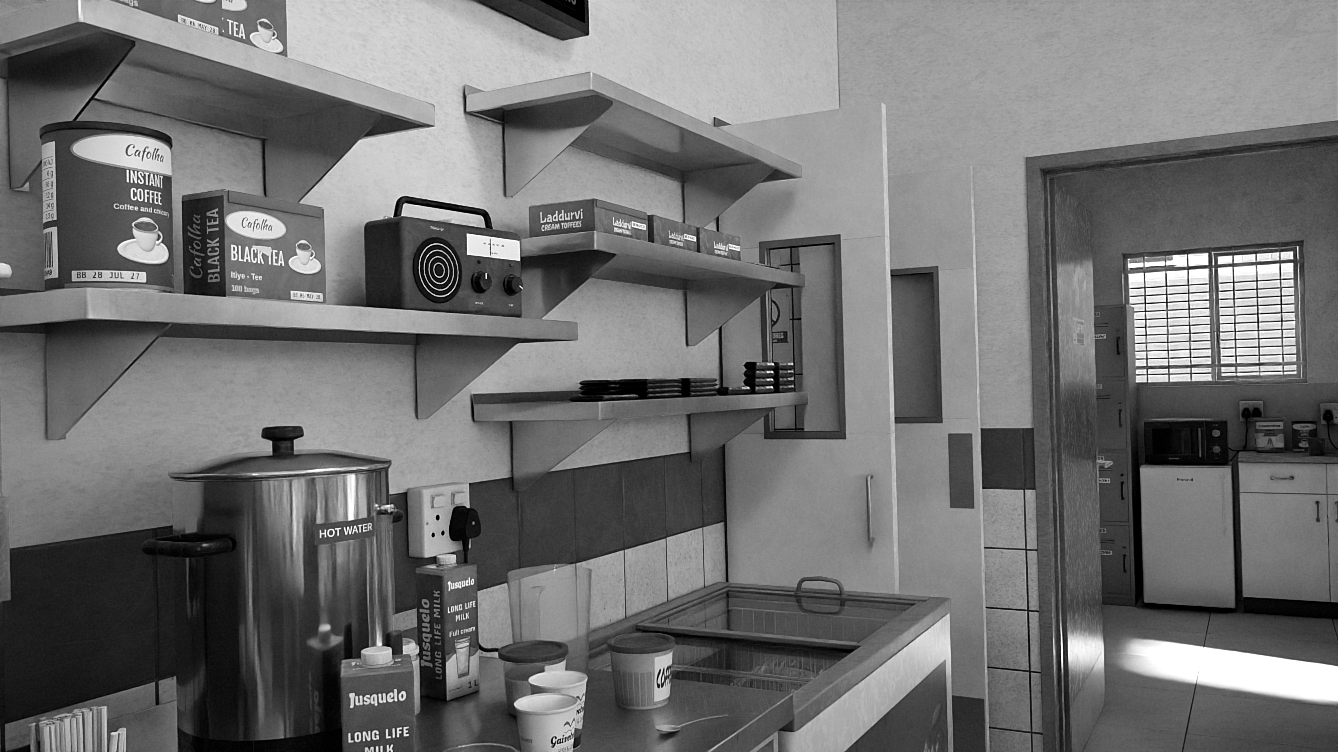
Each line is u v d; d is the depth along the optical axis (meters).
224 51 1.251
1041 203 3.600
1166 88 3.406
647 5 2.687
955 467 3.647
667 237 2.174
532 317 2.115
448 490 1.916
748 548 2.944
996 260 3.656
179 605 1.182
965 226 3.628
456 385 1.861
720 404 2.329
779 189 2.895
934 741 2.442
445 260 1.713
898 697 2.216
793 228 2.876
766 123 2.911
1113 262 6.931
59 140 1.150
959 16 3.710
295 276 1.359
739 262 2.434
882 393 2.764
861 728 2.011
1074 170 3.601
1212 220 6.661
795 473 2.878
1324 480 5.979
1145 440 6.481
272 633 1.144
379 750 1.092
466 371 1.851
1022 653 3.622
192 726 1.163
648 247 2.071
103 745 0.990
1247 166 6.569
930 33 3.758
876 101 3.850
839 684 1.914
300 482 1.156
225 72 1.387
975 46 3.685
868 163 2.778
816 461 2.850
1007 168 3.637
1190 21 3.373
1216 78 3.339
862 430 2.790
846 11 3.901
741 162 2.725
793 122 2.874
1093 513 4.387
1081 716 3.958
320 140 1.568
